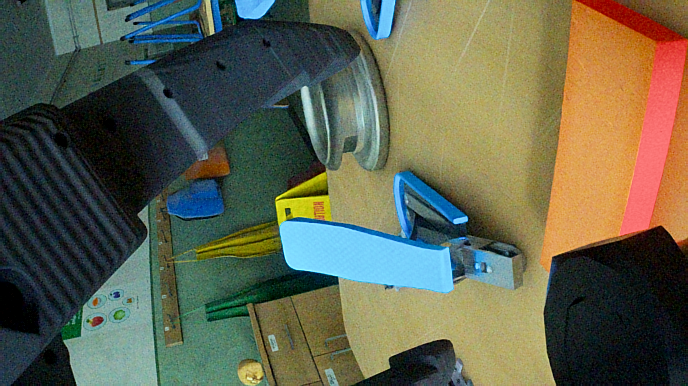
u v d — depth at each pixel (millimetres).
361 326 629
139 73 71
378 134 384
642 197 152
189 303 3342
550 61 194
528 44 205
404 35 322
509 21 213
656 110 137
